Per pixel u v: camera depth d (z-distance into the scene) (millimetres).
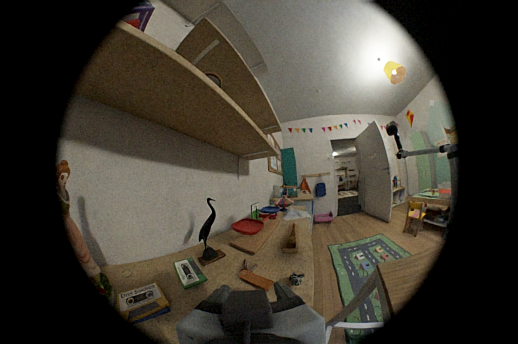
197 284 64
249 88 424
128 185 78
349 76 620
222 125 248
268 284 90
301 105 1819
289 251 204
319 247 812
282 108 2004
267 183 994
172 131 213
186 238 201
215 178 386
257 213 400
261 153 532
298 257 173
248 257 196
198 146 316
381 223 461
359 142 1394
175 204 207
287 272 125
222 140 345
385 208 503
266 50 638
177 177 230
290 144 2428
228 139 342
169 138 205
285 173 1844
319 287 229
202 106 160
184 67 59
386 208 477
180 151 245
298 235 281
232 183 489
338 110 1650
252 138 347
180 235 187
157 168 168
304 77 1050
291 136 2442
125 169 73
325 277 310
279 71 1017
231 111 195
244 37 250
